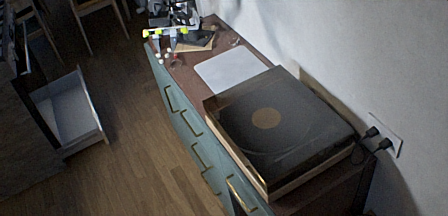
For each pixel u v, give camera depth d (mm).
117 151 2464
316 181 1187
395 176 1165
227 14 1850
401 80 950
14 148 2078
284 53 1499
